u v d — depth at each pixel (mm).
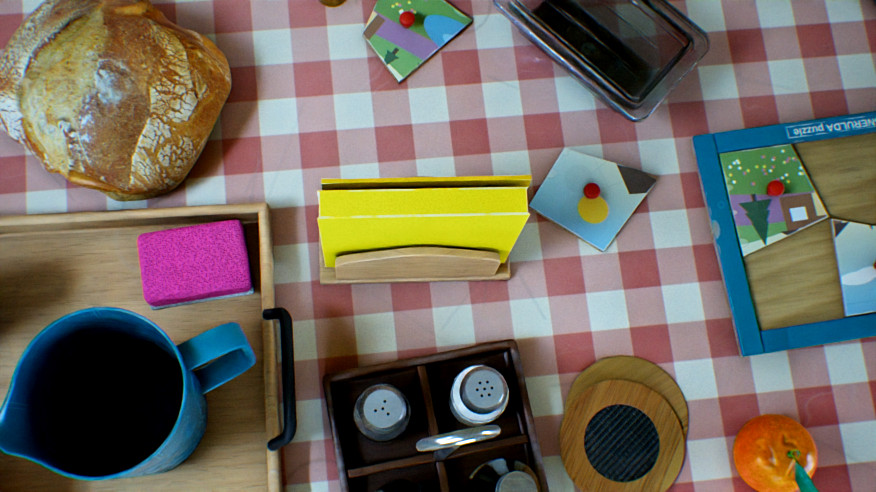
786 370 960
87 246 939
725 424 944
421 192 800
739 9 1045
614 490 918
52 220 914
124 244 942
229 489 897
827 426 950
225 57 975
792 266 980
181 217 928
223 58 967
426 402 905
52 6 918
